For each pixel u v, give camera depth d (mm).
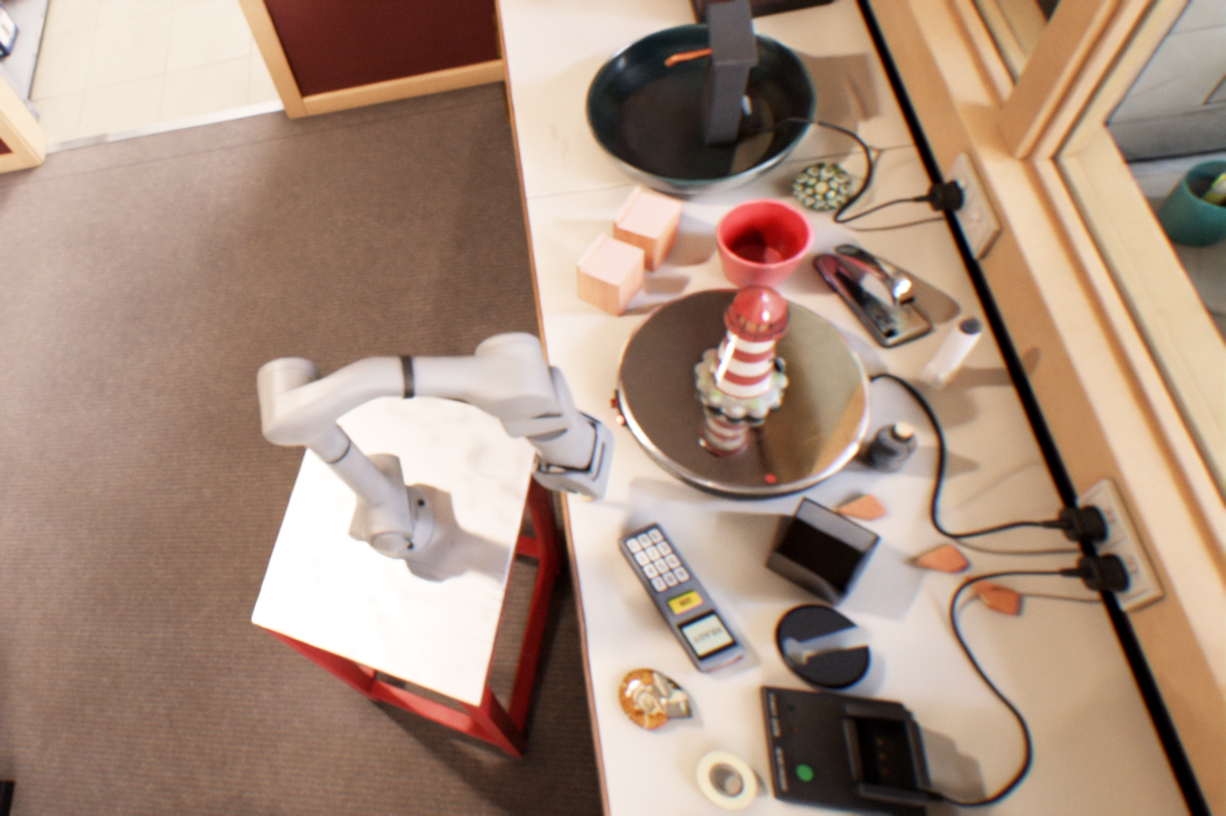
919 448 1123
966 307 1180
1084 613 992
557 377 948
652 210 1306
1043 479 1063
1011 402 1111
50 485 2492
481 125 2555
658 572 1134
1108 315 1003
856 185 1308
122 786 2034
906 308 1192
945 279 1205
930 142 1270
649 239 1292
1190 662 871
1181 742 900
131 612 2227
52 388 2652
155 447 2430
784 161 1366
